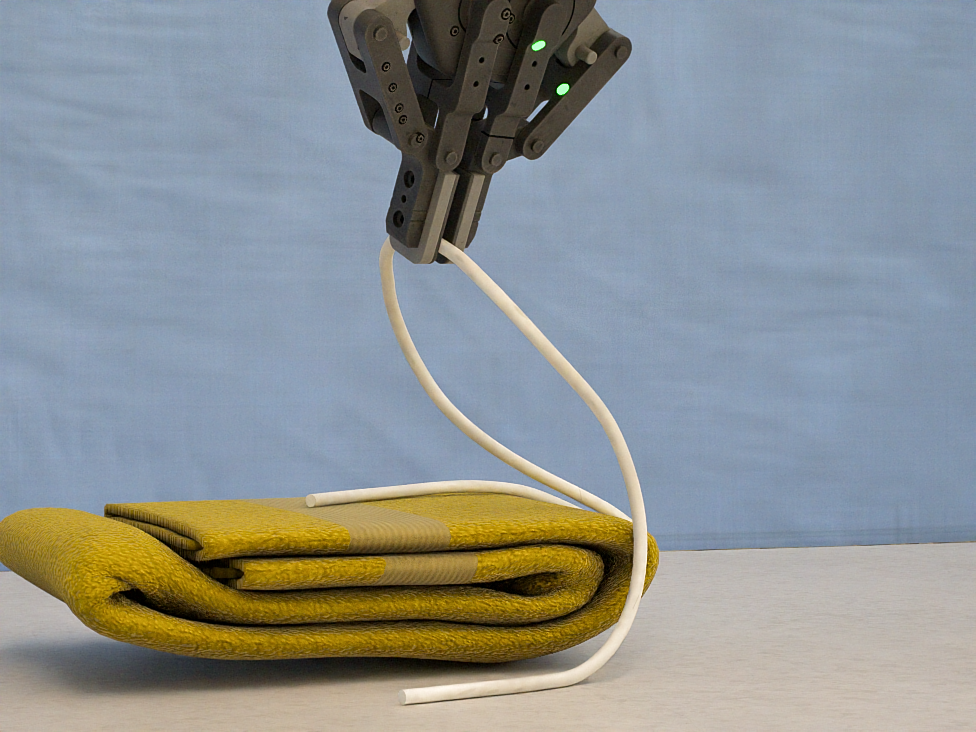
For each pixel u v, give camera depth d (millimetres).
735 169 1417
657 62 1404
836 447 1432
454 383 1375
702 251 1412
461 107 863
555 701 840
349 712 818
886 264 1441
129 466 1329
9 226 1306
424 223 891
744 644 989
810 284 1428
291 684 884
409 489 1016
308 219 1350
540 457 1389
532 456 1387
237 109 1340
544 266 1388
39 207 1311
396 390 1366
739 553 1388
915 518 1449
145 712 820
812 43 1427
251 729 784
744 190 1418
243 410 1342
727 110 1415
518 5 865
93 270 1322
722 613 1097
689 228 1410
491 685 851
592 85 903
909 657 948
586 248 1395
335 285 1355
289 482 1348
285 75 1345
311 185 1350
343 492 983
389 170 1363
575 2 881
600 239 1397
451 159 876
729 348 1417
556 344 1391
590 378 1396
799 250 1426
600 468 1399
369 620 889
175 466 1335
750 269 1420
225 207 1339
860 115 1435
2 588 1218
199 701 844
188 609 868
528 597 905
